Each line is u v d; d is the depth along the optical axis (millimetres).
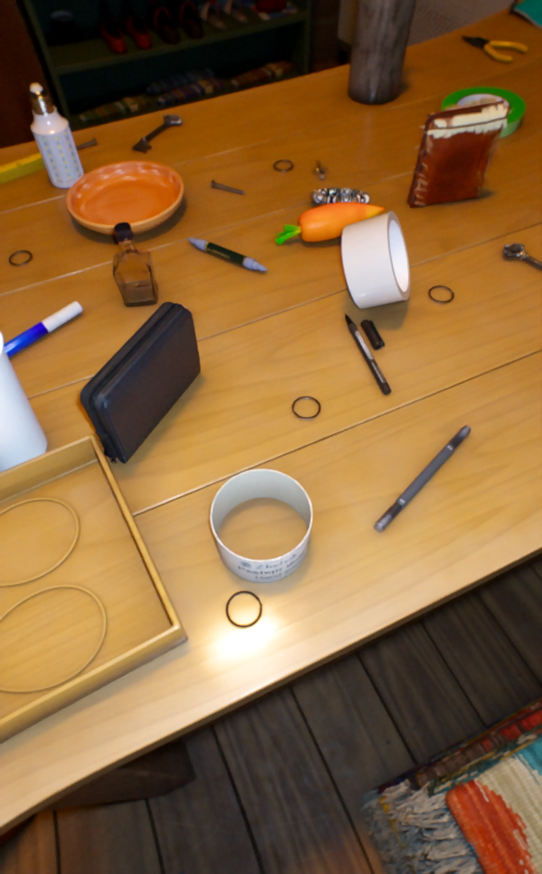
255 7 2352
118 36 2219
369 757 1031
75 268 673
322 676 1116
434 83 923
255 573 420
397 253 604
